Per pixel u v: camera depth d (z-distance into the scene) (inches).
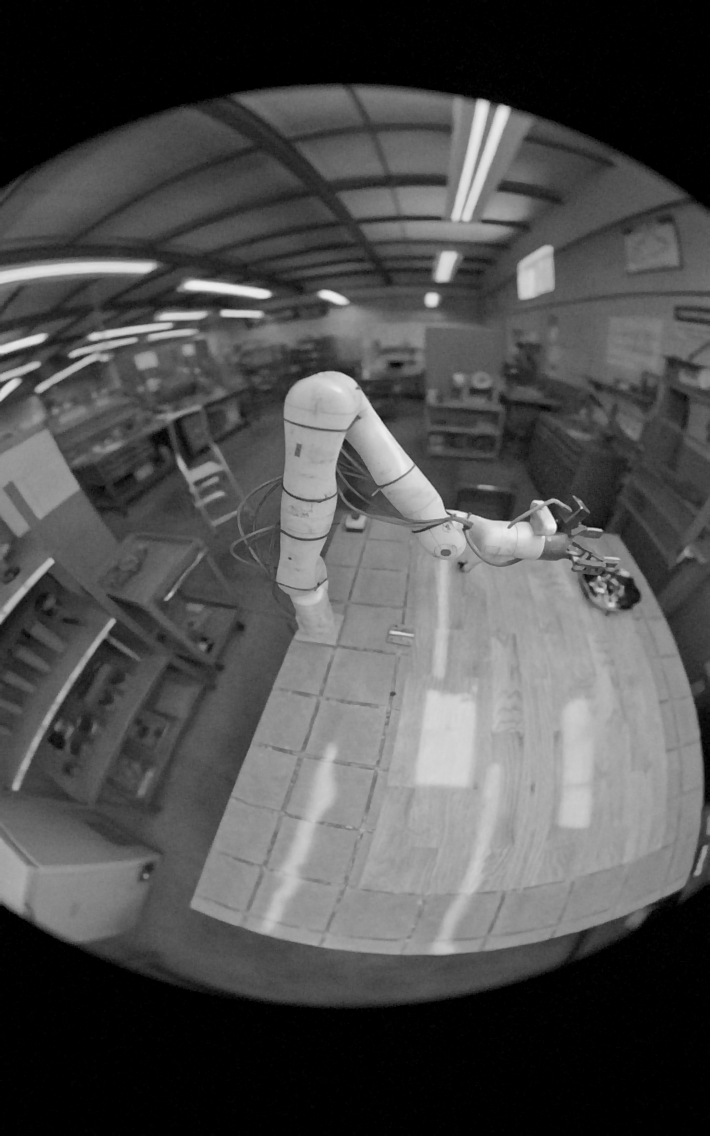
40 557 24.53
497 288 173.74
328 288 267.02
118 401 125.81
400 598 37.40
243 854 14.20
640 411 60.40
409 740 23.26
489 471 81.30
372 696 27.49
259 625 72.07
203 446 174.29
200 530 108.28
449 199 36.58
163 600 38.71
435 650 30.88
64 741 28.60
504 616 33.17
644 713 18.99
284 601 77.82
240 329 324.93
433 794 18.58
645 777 13.15
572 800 14.59
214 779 41.50
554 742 20.10
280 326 316.63
